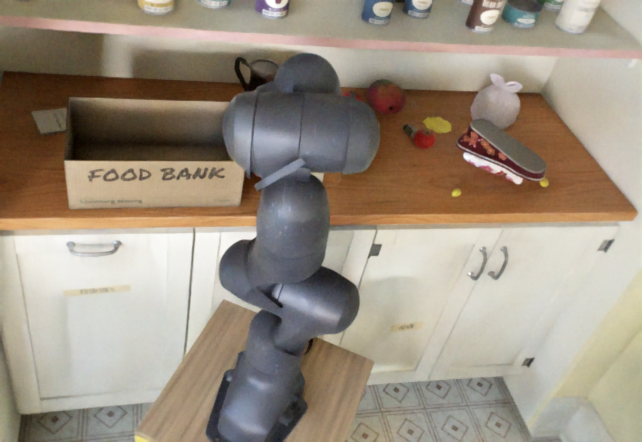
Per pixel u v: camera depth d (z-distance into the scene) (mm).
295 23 1523
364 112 906
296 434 1332
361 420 2142
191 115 1576
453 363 2129
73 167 1338
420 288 1828
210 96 1813
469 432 2176
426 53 1942
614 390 2008
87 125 1539
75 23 1372
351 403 1404
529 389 2209
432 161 1753
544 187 1744
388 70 1958
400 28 1589
